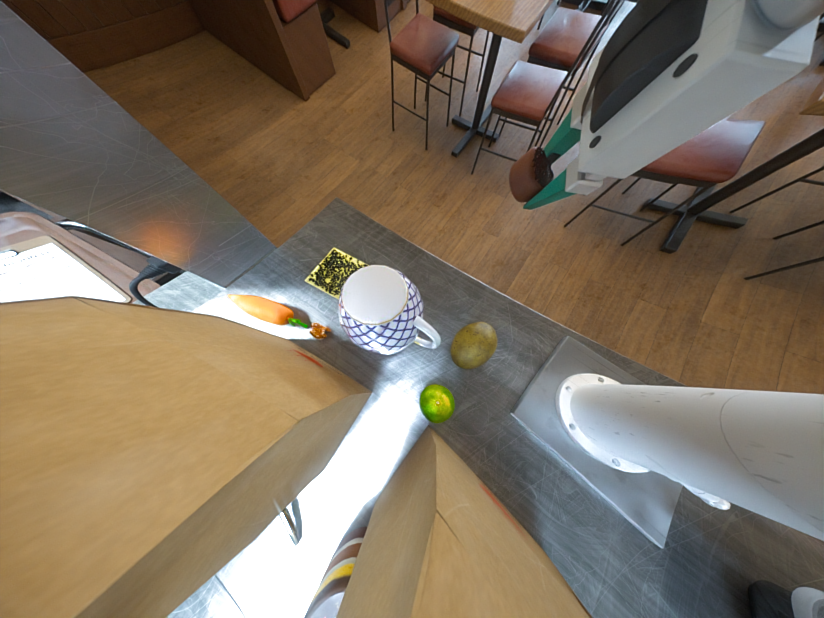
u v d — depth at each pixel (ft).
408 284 0.772
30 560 0.314
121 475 0.372
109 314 0.591
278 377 0.623
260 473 0.528
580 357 1.211
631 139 0.522
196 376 0.518
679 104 0.471
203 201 1.111
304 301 1.355
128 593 0.361
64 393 0.440
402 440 1.089
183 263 1.178
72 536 0.327
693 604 0.969
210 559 0.505
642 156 0.569
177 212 1.071
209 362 0.555
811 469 0.554
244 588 0.943
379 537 0.689
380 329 0.714
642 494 1.020
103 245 3.646
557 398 1.114
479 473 1.051
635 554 0.995
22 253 2.451
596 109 0.524
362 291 0.732
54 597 0.300
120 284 2.384
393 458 1.063
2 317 0.529
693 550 1.013
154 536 0.336
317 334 1.214
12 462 0.367
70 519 0.336
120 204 0.964
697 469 0.706
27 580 0.305
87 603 0.300
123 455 0.389
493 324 1.319
